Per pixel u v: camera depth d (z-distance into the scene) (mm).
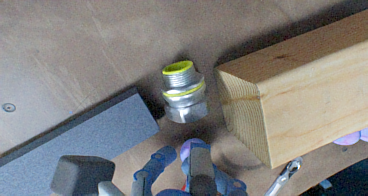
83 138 207
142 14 210
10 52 192
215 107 265
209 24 231
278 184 334
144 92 235
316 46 205
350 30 218
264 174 325
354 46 181
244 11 237
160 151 238
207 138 277
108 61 216
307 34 252
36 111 213
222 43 241
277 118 180
